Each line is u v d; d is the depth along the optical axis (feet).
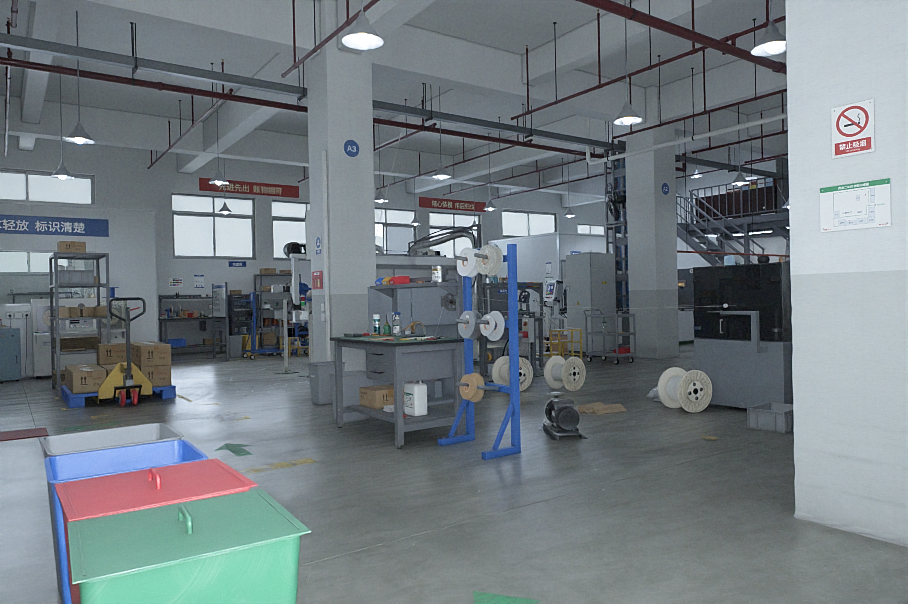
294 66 22.737
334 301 25.009
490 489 12.353
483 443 16.275
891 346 9.304
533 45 30.183
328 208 25.023
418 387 16.837
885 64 9.297
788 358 18.887
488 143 49.136
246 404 23.341
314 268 26.245
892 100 9.233
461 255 16.204
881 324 9.404
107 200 45.186
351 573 8.679
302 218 53.821
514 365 15.107
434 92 36.741
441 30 28.279
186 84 34.531
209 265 49.123
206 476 6.294
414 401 16.817
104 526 4.927
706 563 8.760
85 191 44.788
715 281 21.819
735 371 19.947
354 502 11.732
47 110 36.725
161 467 6.679
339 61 25.222
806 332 10.281
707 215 55.359
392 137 41.675
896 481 9.286
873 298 9.484
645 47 30.715
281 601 4.688
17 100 35.912
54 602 8.011
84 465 7.488
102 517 5.138
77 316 26.918
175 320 45.809
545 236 57.852
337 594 8.066
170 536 4.685
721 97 33.367
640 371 30.859
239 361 40.644
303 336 45.855
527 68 29.167
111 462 7.644
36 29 24.108
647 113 36.576
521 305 57.961
